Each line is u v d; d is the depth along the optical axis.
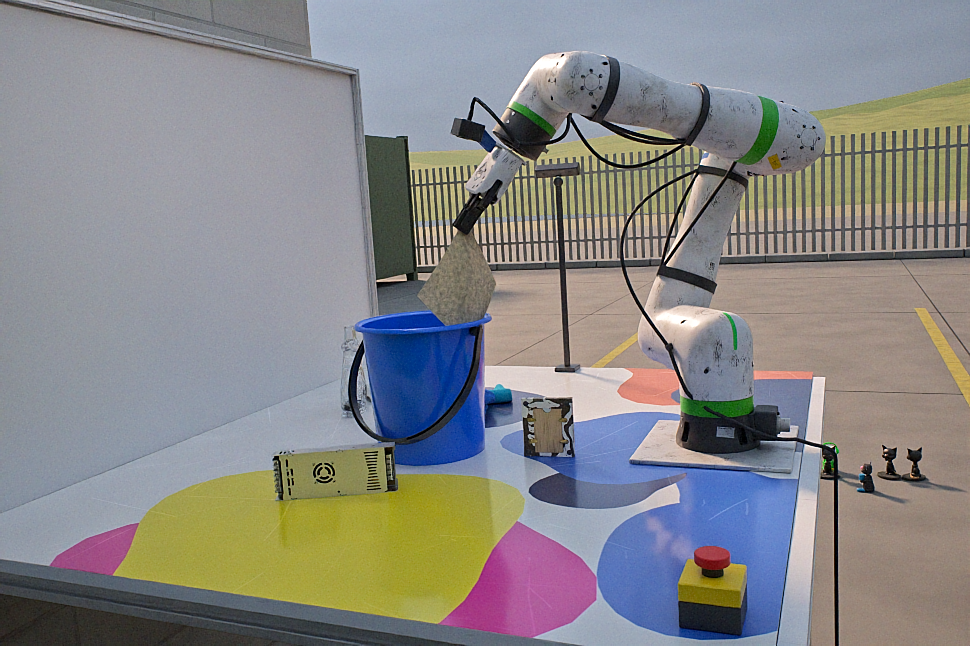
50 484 1.589
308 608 1.073
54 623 1.644
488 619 1.005
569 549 1.191
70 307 1.632
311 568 1.181
